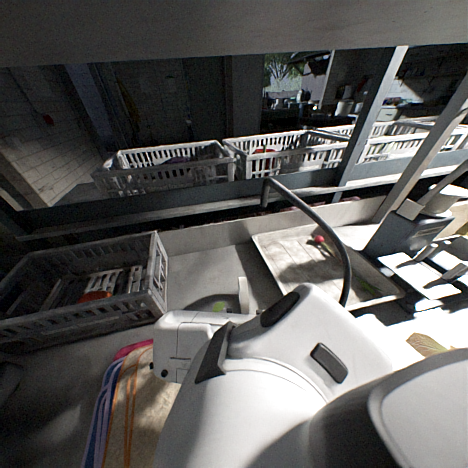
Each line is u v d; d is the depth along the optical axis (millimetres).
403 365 293
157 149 693
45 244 505
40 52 186
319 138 712
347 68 4820
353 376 90
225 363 87
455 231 541
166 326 162
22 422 268
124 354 328
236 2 118
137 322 358
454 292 326
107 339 356
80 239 1708
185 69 2671
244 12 133
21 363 332
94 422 257
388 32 216
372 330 338
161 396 256
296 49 265
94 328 354
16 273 363
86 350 342
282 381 76
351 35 216
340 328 96
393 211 393
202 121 2829
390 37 240
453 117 383
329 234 144
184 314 213
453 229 549
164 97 4446
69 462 235
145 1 108
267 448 50
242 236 536
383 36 232
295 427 55
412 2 139
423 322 343
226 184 513
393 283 376
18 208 1462
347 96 4973
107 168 547
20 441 253
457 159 632
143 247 486
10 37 144
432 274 359
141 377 275
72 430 258
